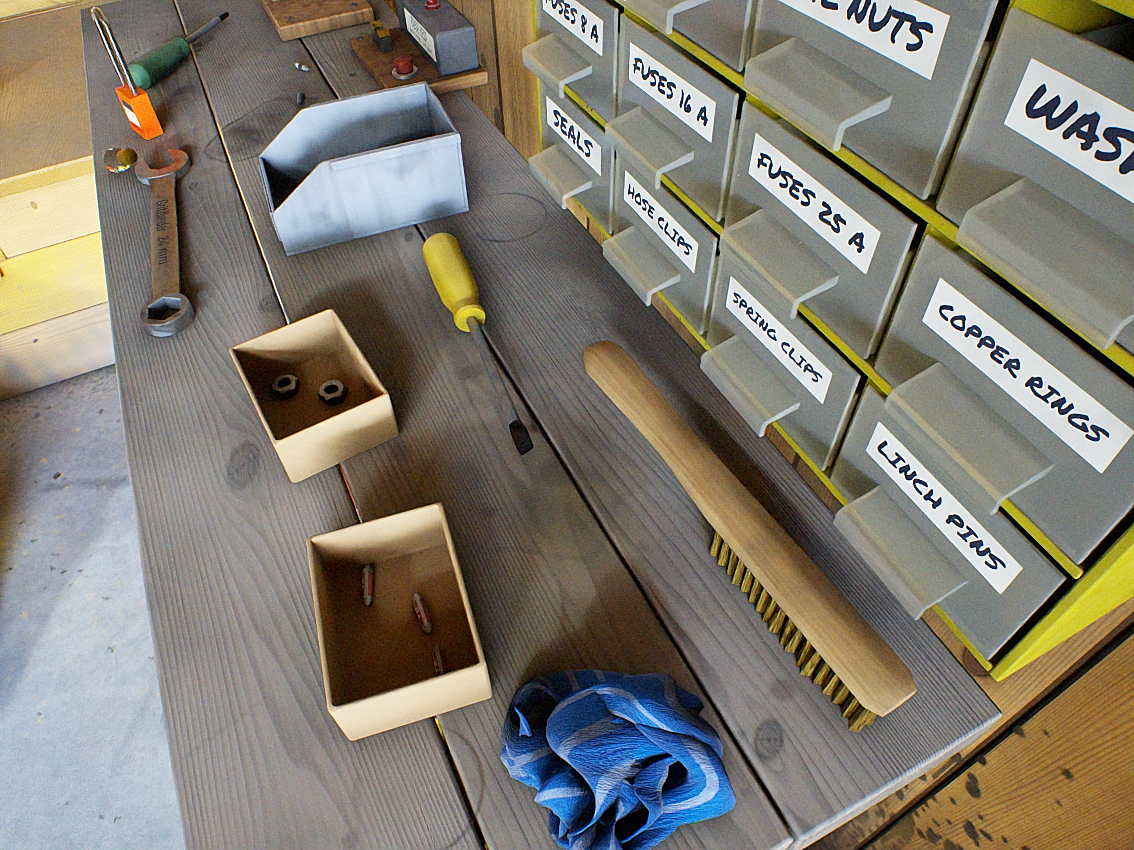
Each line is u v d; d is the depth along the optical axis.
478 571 0.436
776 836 0.342
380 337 0.567
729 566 0.425
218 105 0.820
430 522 0.427
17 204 1.512
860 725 0.366
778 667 0.395
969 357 0.292
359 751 0.372
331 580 0.430
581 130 0.540
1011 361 0.274
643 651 0.403
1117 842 0.524
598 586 0.428
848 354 0.361
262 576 0.437
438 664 0.390
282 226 0.615
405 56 0.814
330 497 0.473
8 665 1.346
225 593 0.430
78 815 1.178
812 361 0.387
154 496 0.476
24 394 1.798
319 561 0.413
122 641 1.376
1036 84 0.228
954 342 0.296
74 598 1.435
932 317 0.302
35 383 1.796
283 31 0.916
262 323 0.581
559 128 0.574
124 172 0.735
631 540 0.448
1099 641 0.482
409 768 0.366
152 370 0.551
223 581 0.435
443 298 0.570
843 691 0.368
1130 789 0.498
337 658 0.389
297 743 0.375
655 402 0.460
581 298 0.590
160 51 0.857
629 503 0.465
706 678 0.392
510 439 0.500
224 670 0.400
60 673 1.336
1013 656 0.326
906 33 0.265
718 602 0.420
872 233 0.316
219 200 0.696
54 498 1.592
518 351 0.554
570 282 0.603
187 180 0.721
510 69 1.078
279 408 0.517
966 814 0.688
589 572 0.434
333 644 0.389
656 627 0.411
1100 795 0.526
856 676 0.352
